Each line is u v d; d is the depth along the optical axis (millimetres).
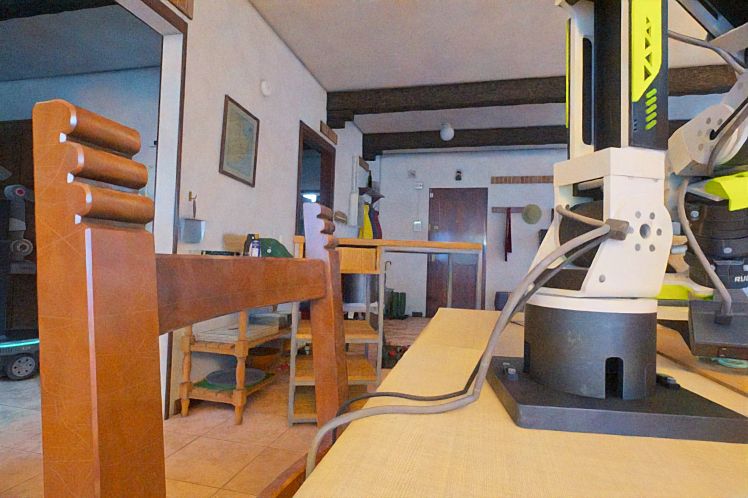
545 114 4703
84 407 209
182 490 1498
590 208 330
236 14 2665
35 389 2523
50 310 216
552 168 6030
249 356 2562
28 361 2731
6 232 2755
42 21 3134
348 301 3988
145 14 2022
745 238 390
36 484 1505
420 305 6427
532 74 3731
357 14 2909
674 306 461
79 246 213
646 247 306
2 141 3663
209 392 2134
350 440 234
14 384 2603
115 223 237
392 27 3056
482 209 6252
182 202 2219
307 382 2110
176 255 306
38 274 219
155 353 250
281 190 3341
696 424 254
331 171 4465
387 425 255
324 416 574
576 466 217
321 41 3287
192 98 2276
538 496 187
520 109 4577
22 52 3640
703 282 427
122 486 219
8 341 2648
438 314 820
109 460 213
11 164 3615
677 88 3496
